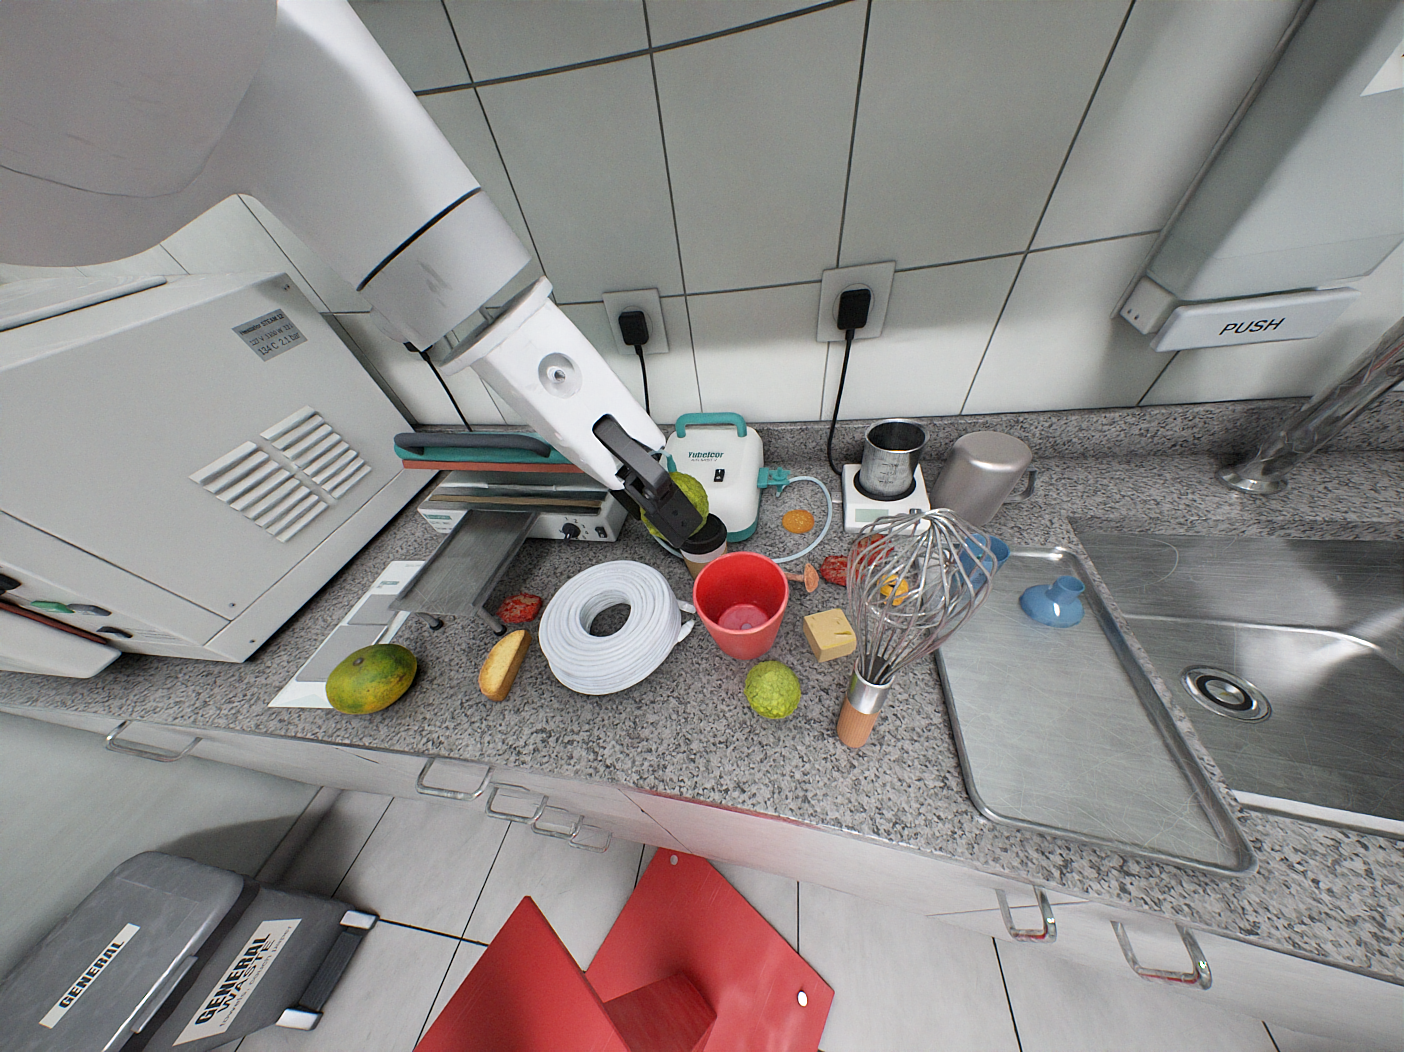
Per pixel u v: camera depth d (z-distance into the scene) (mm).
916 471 628
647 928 1028
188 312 524
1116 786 375
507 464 596
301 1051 1011
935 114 429
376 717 512
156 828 1010
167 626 516
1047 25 388
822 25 404
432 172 173
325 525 656
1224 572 596
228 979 899
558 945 391
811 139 453
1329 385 491
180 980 804
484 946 1065
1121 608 672
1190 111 411
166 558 512
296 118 151
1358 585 578
